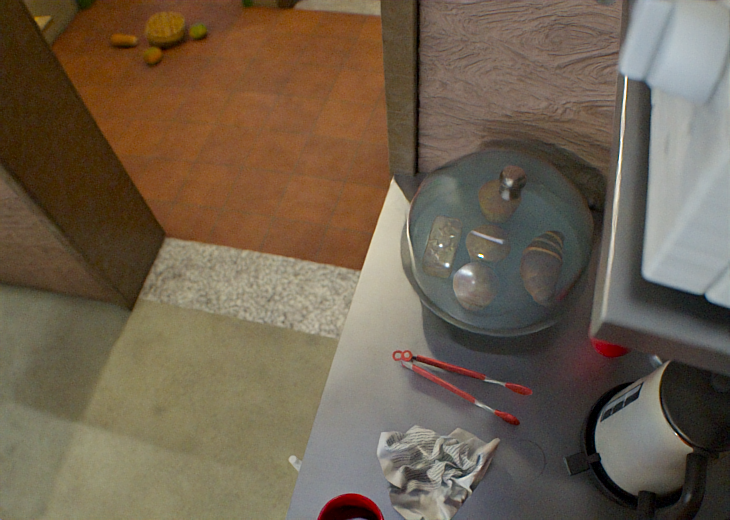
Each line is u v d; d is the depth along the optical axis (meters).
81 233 1.477
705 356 0.257
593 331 0.268
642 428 0.631
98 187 1.487
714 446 0.566
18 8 0.959
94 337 1.835
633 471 0.689
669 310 0.255
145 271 1.872
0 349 1.832
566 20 0.581
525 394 0.808
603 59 0.619
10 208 1.326
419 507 0.770
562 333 0.839
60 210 1.359
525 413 0.806
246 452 1.721
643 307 0.255
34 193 1.241
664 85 0.182
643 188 0.274
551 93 0.697
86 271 1.603
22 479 1.702
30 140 1.164
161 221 1.958
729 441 0.566
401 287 0.861
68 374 1.800
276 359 1.802
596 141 0.756
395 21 0.626
